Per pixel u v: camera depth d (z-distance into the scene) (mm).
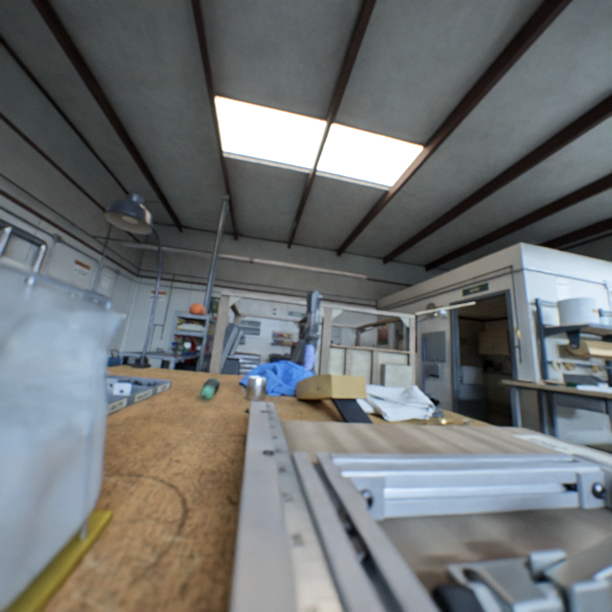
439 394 3838
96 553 106
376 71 2268
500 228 4683
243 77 2434
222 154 3316
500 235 4668
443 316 3931
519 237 4874
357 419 344
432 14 1819
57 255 3254
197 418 325
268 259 6123
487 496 140
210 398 443
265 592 62
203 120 2983
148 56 2290
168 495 155
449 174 3461
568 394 1899
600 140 2654
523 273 2765
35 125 2691
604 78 2087
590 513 143
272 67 2313
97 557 104
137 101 2784
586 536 121
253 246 6121
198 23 1906
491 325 6689
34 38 2189
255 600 60
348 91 2493
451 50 2036
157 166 3865
